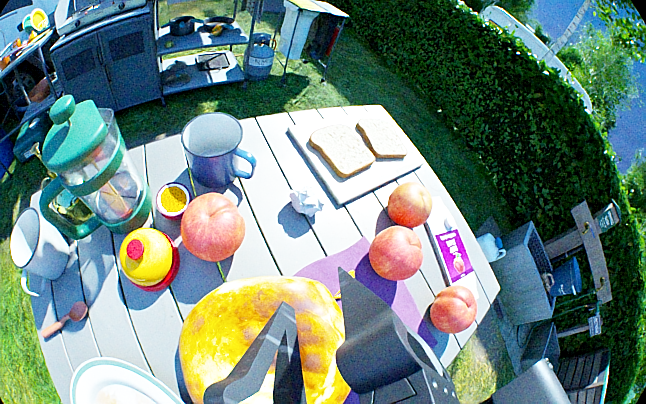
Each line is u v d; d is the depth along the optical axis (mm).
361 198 402
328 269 318
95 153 138
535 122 1249
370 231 375
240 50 1740
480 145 1813
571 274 827
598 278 726
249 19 2239
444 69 1804
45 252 133
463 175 1872
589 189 901
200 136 310
